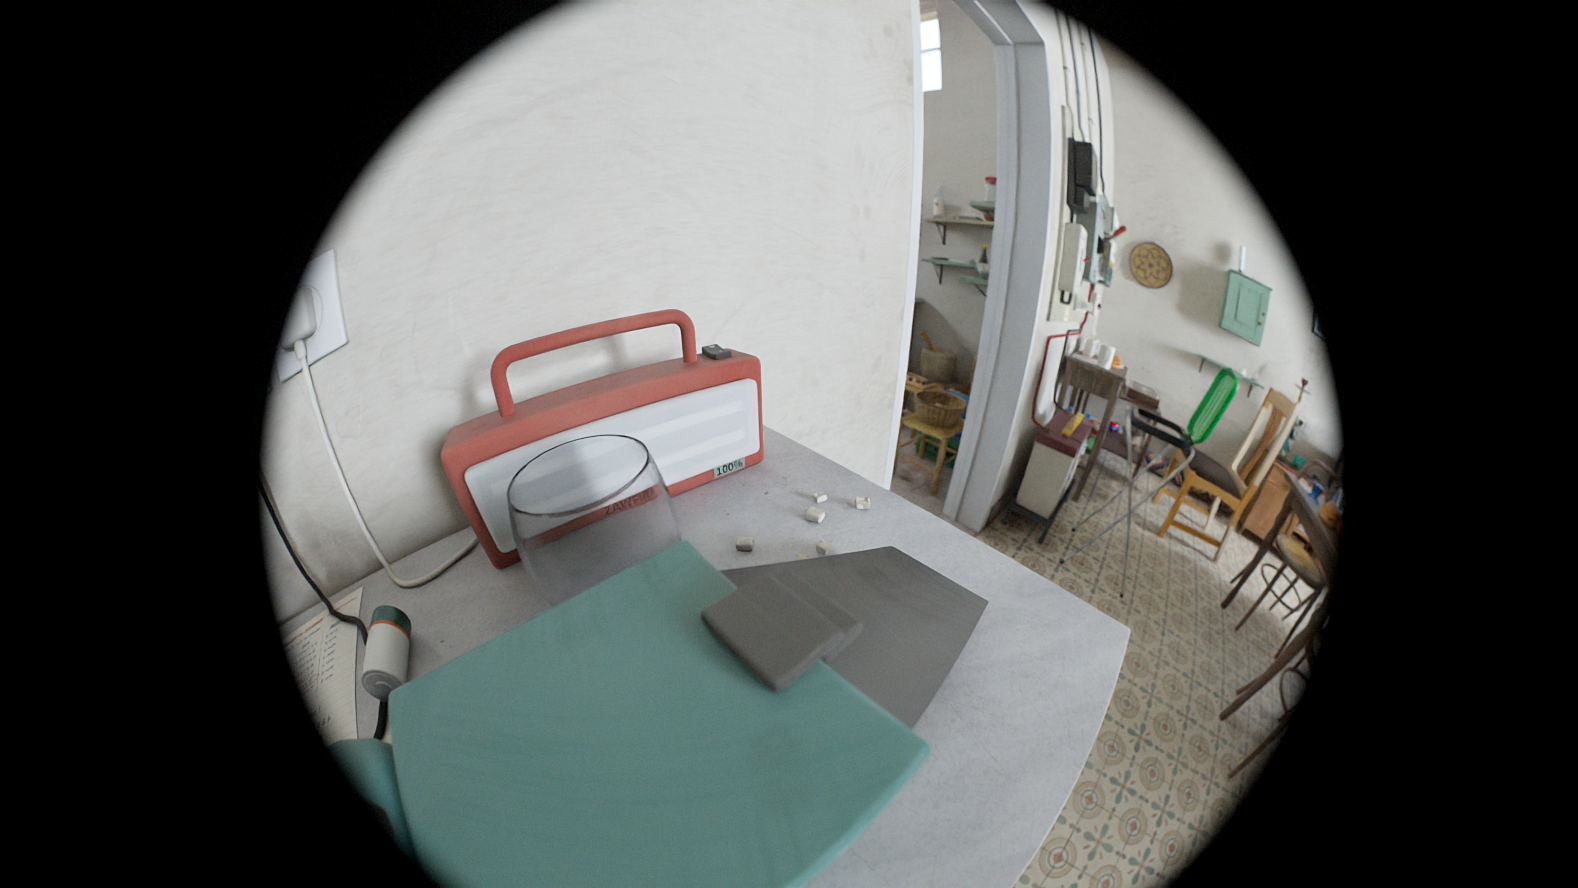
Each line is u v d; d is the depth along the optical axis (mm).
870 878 93
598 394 231
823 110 317
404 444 208
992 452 1439
